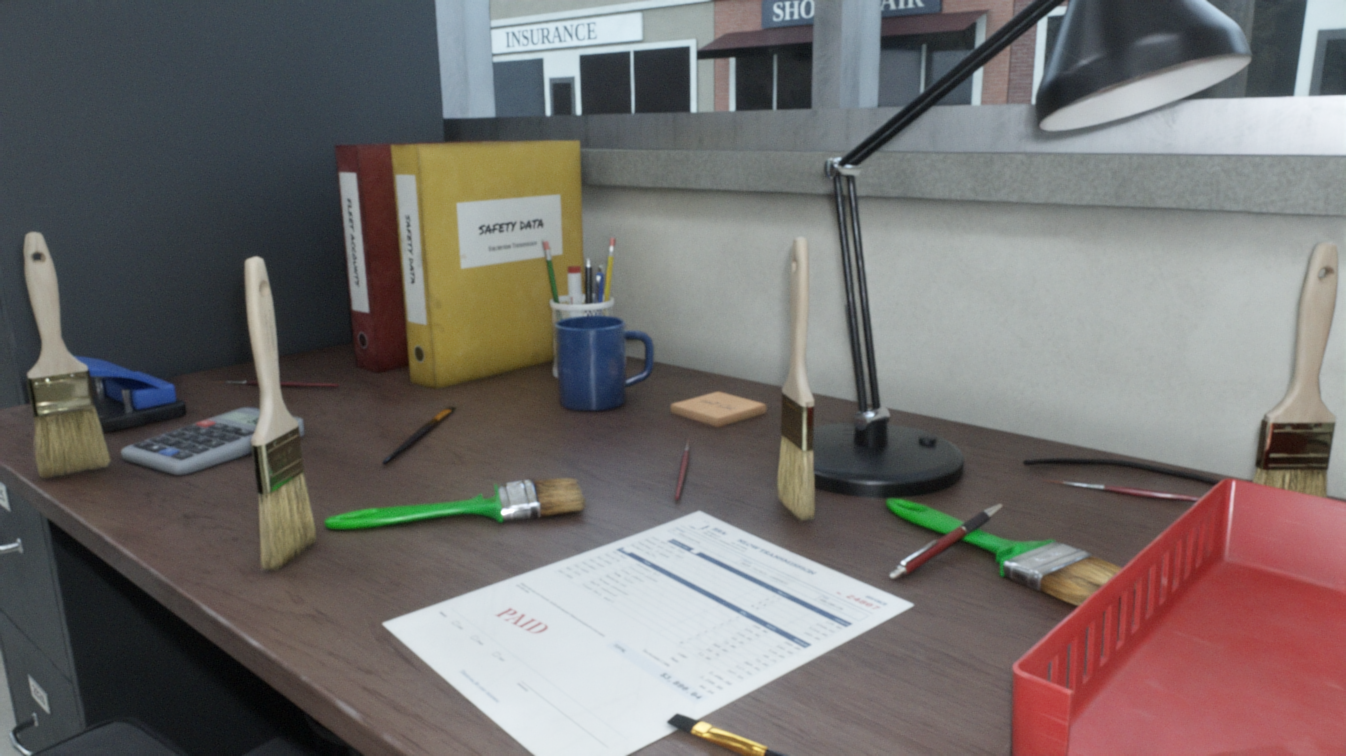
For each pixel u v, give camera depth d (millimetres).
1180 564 635
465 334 1234
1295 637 600
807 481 781
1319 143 853
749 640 612
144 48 1227
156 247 1274
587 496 855
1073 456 938
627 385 1146
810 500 784
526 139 1541
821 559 725
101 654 1303
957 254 1050
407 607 661
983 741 510
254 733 1489
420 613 652
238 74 1318
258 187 1362
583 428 1047
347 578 705
